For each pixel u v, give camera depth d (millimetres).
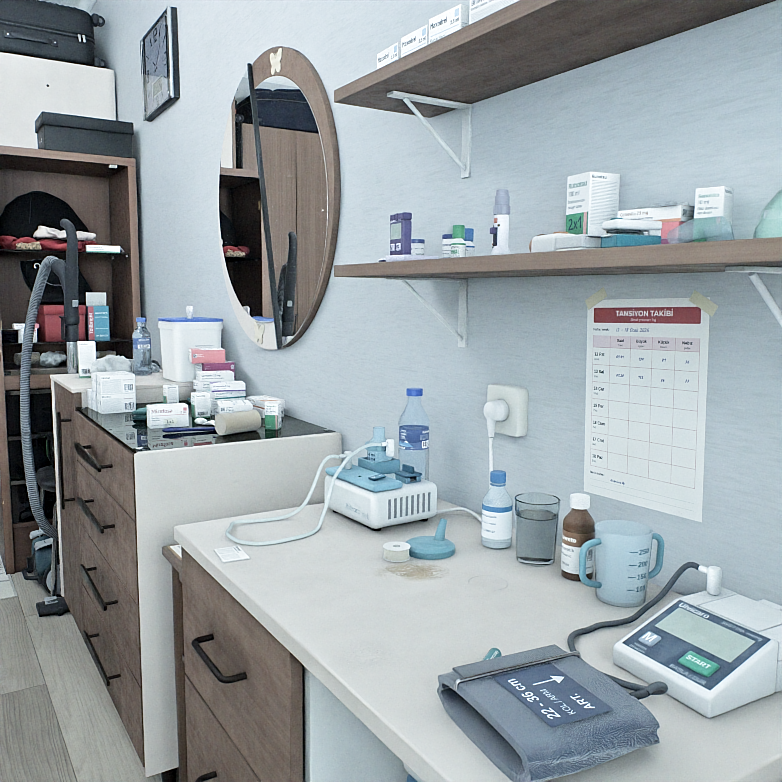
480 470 1393
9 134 3388
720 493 971
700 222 917
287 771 940
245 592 1005
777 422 900
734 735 683
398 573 1075
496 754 638
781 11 867
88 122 3157
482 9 1068
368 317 1710
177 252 2935
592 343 1141
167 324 2382
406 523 1311
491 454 1289
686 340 1000
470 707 709
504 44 1028
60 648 2539
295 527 1283
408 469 1317
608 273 1043
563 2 880
